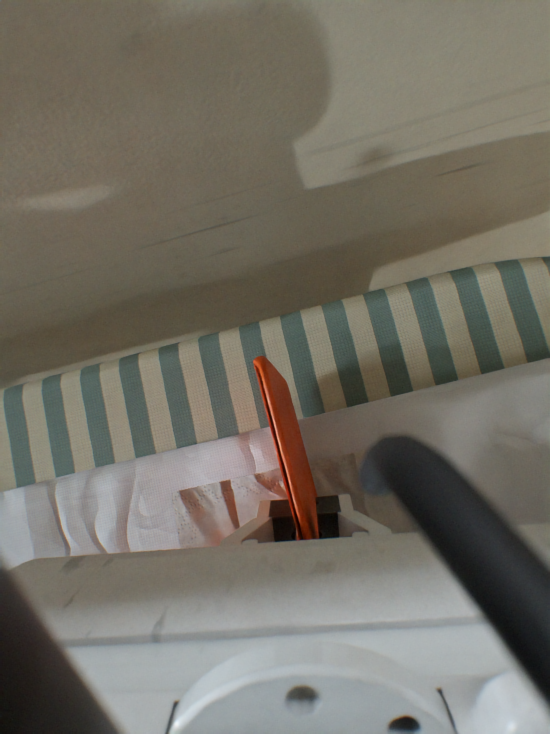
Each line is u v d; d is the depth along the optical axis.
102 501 0.289
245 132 0.270
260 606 0.115
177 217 0.345
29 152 0.246
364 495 0.271
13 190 0.272
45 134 0.236
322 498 0.187
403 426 0.274
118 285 0.440
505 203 0.468
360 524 0.162
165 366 0.298
